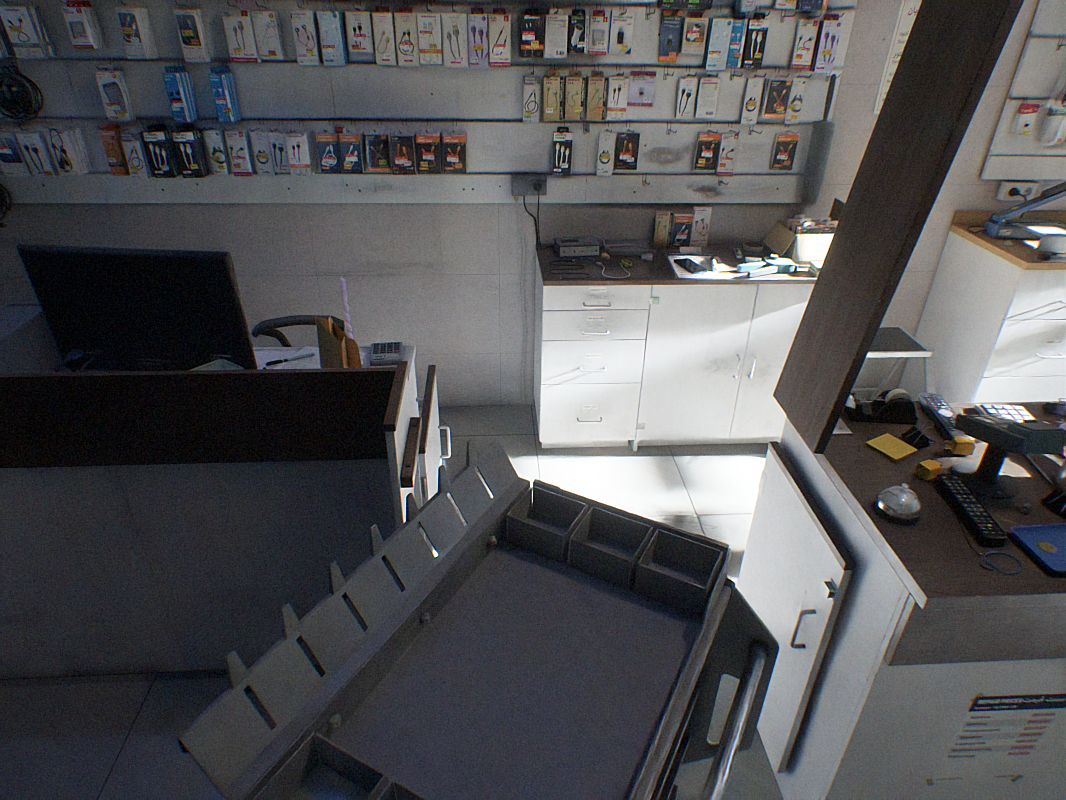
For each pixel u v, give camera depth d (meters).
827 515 1.505
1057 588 1.185
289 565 1.877
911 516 1.311
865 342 1.369
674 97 2.701
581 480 2.900
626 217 2.963
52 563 1.819
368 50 2.504
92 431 1.602
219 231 2.880
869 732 1.420
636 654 0.964
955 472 1.461
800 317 2.782
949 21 1.206
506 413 3.345
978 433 1.401
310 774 0.806
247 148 2.648
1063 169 2.949
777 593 1.708
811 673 1.540
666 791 1.225
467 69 2.603
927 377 3.039
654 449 3.105
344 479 1.743
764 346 2.839
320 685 0.844
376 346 2.231
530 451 3.076
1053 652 1.293
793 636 1.543
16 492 1.698
